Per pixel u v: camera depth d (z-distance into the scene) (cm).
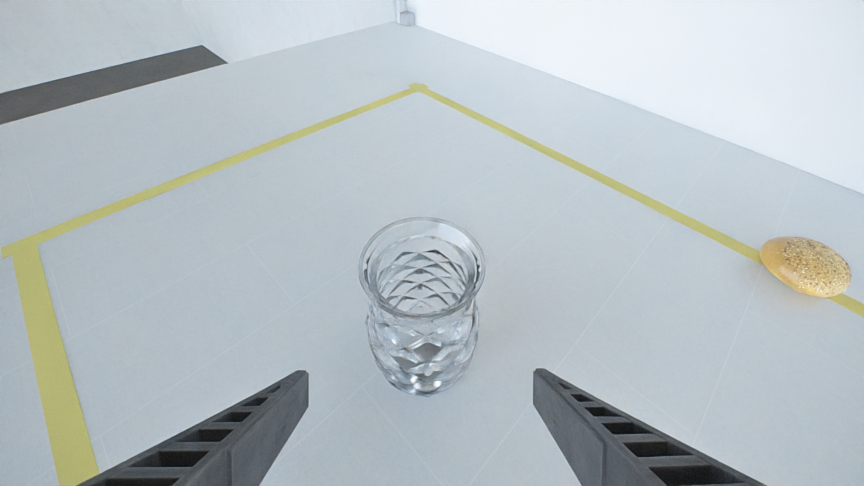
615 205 42.2
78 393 25.4
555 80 66.9
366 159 46.9
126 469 6.7
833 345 30.2
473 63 71.3
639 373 28.0
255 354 28.0
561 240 37.8
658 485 6.4
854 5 38.0
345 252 35.6
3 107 220.5
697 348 29.6
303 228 37.8
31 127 49.9
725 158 50.3
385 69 67.7
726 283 34.6
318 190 42.2
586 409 9.9
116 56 266.5
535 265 35.3
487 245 37.0
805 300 33.4
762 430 25.3
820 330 31.2
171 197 40.5
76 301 30.7
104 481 6.4
